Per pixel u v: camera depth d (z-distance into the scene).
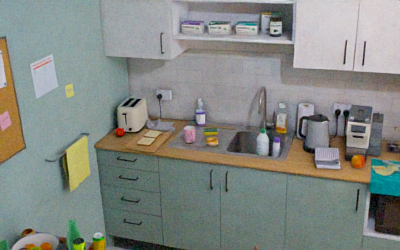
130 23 3.252
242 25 3.157
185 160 3.207
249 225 3.230
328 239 3.073
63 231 3.130
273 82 3.413
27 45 2.619
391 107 3.210
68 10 2.946
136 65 3.721
